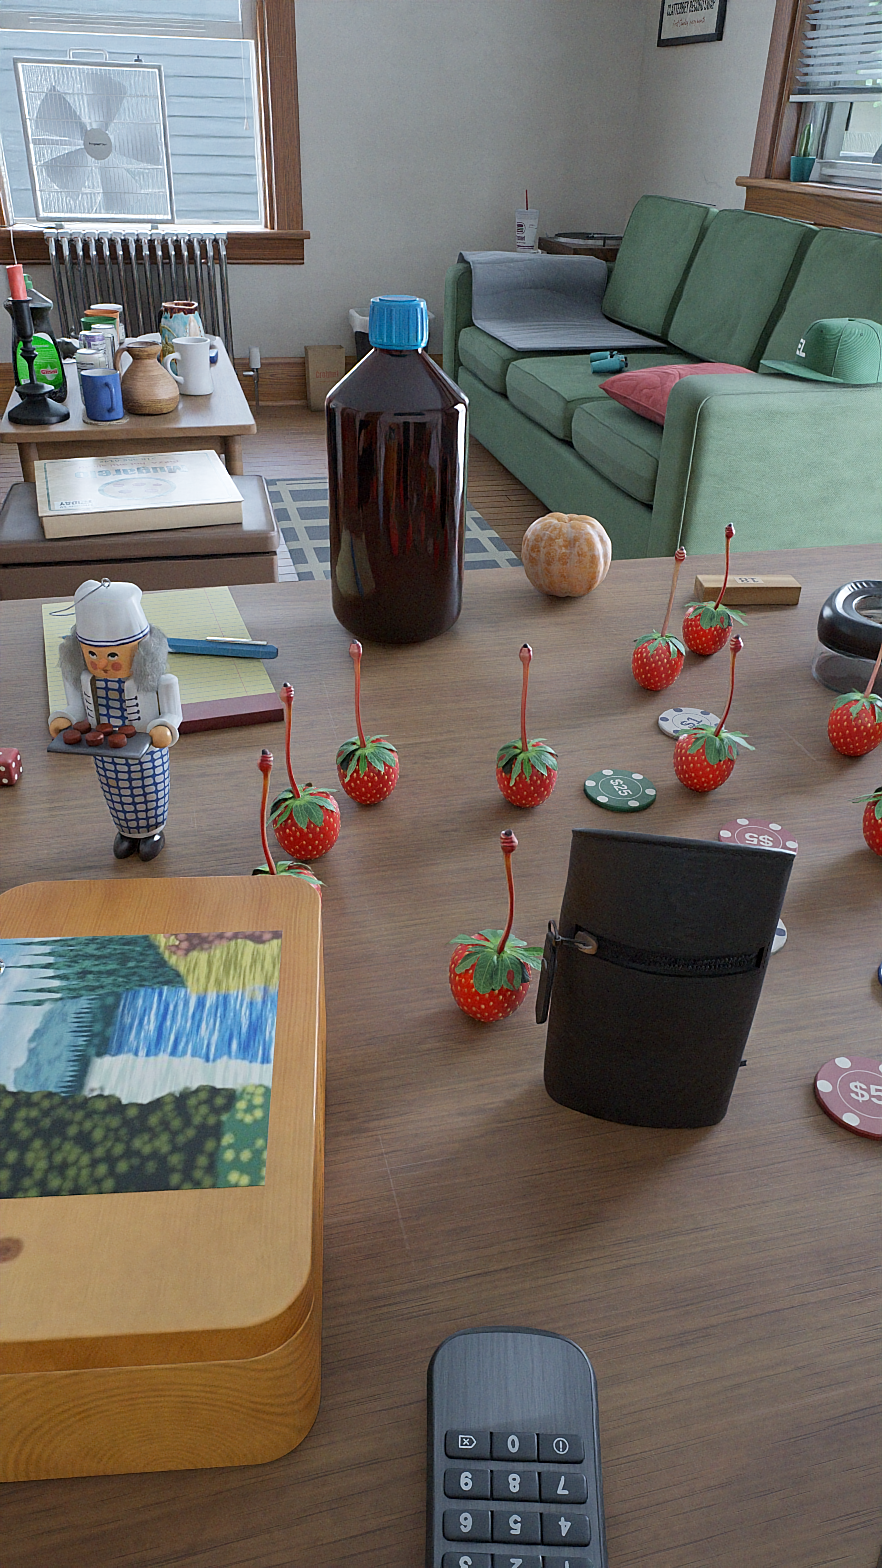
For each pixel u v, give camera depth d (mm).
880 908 498
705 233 3212
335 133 4021
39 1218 274
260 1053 324
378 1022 427
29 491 2187
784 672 709
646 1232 350
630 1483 285
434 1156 373
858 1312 328
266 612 771
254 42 3862
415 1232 347
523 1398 286
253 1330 253
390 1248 342
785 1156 377
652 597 815
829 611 677
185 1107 306
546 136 4199
